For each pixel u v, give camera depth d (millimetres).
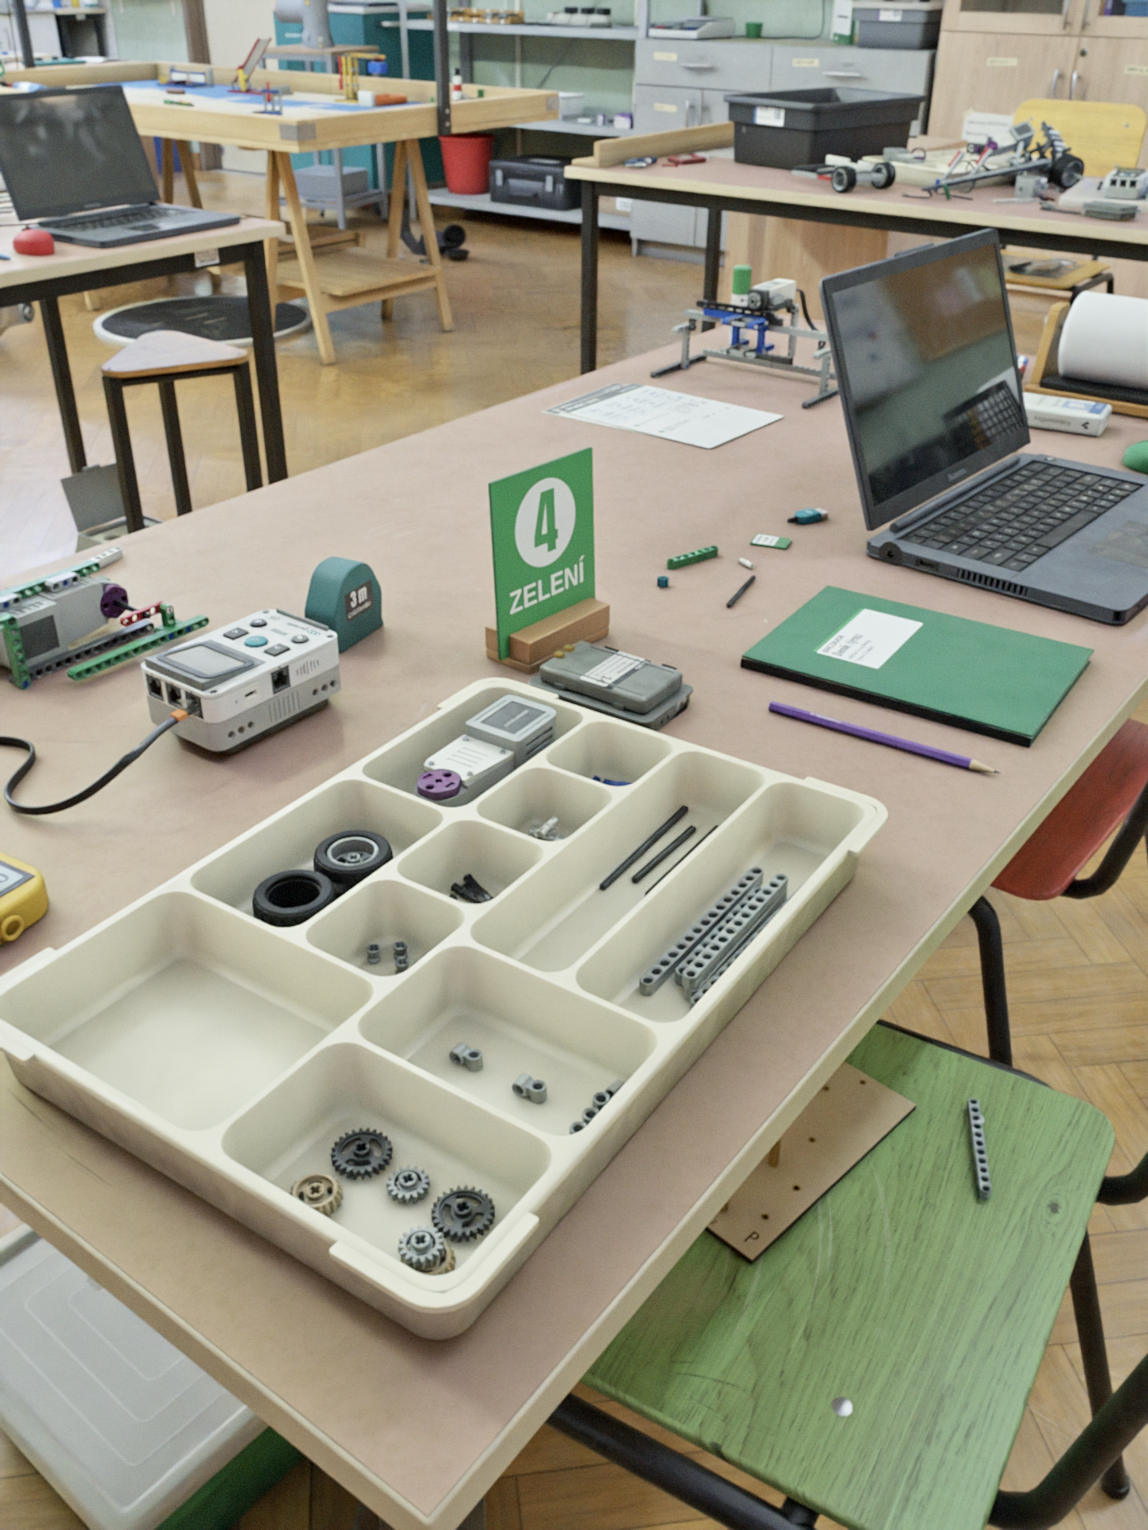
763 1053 635
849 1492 731
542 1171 540
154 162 5823
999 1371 794
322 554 1156
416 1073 566
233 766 855
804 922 700
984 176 2884
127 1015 648
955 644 994
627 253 6110
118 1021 645
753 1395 780
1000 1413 771
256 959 660
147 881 748
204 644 882
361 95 4669
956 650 985
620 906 726
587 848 729
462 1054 618
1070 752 878
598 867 744
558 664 927
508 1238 494
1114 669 981
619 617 1051
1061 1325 1339
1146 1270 1396
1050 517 1212
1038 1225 886
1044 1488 710
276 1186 559
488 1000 644
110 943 652
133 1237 542
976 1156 925
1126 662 991
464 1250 533
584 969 629
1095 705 934
